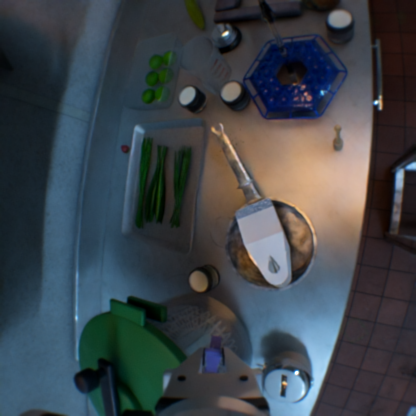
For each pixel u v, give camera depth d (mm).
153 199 618
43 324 592
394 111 1073
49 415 73
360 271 1143
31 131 518
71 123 613
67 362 664
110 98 686
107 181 731
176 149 619
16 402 498
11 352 502
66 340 662
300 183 468
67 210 644
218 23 563
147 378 310
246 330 507
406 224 1039
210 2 591
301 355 432
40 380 574
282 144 488
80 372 275
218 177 558
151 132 665
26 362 539
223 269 542
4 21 392
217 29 515
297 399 378
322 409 1157
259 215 387
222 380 146
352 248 414
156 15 695
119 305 360
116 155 736
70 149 626
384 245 1090
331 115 439
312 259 377
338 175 432
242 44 539
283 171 486
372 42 1114
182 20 637
